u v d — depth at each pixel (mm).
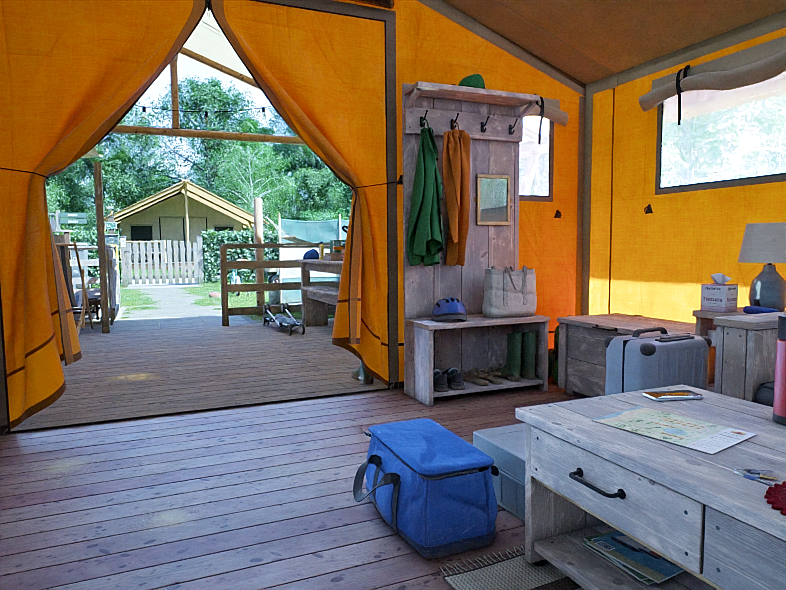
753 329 2005
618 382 2182
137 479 2209
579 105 3976
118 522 1862
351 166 3310
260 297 7467
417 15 3450
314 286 6550
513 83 3754
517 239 3703
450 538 1626
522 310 3444
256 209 7368
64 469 2317
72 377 3990
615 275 3807
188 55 6161
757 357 2027
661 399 1615
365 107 3357
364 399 3344
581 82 3968
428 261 3361
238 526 1829
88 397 3445
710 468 1129
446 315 3212
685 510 1084
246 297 10279
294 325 5936
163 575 1557
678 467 1136
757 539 956
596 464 1299
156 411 3134
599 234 3925
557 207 3969
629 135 3645
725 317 2130
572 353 3360
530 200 3872
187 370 4186
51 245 2764
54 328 2971
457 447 1796
